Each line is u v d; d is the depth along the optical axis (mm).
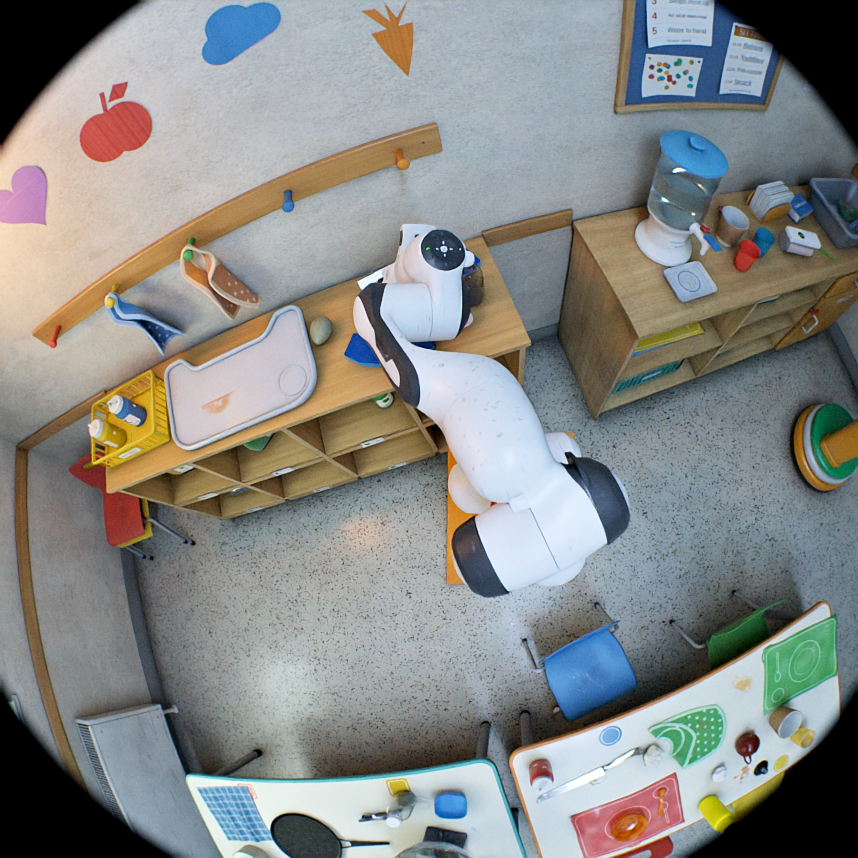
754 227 1150
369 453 1822
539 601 1631
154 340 1067
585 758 994
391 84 718
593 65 732
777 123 885
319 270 1196
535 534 466
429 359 560
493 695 1536
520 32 640
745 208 1178
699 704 977
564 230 1304
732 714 934
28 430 1310
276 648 1722
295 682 1662
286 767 1526
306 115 734
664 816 849
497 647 1599
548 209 1197
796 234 1021
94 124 531
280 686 1663
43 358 1030
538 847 896
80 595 1480
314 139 797
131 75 483
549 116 872
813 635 942
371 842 967
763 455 1624
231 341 1261
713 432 1704
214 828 1023
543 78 762
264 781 1092
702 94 796
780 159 1053
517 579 477
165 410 1212
